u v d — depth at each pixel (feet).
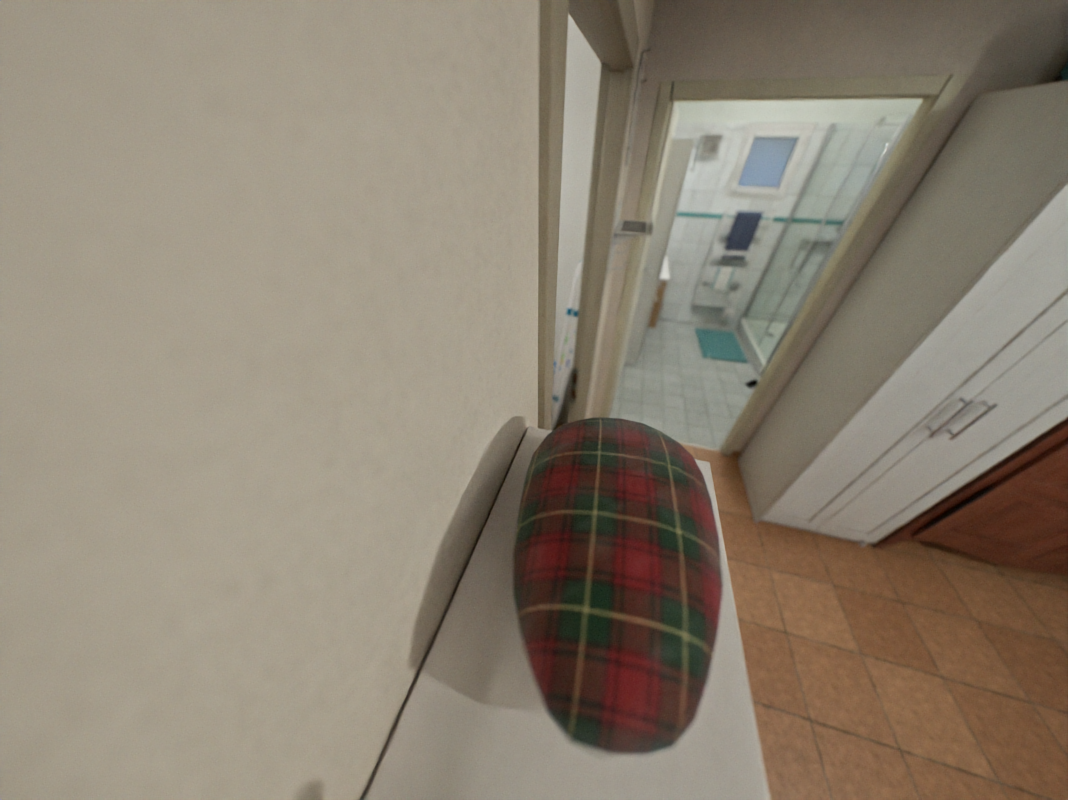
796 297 12.441
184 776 0.274
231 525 0.274
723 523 6.698
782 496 5.971
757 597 5.610
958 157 3.771
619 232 4.094
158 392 0.214
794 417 6.025
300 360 0.308
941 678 4.780
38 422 0.171
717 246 12.062
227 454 0.261
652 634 0.493
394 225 0.395
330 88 0.289
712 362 11.627
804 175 10.214
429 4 0.385
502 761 0.592
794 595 5.641
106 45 0.170
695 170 10.840
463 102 0.487
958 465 4.683
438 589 0.733
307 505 0.346
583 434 0.816
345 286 0.342
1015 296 3.330
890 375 4.140
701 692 0.513
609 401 8.054
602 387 7.845
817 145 9.722
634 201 5.253
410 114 0.387
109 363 0.191
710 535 0.648
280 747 0.370
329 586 0.399
